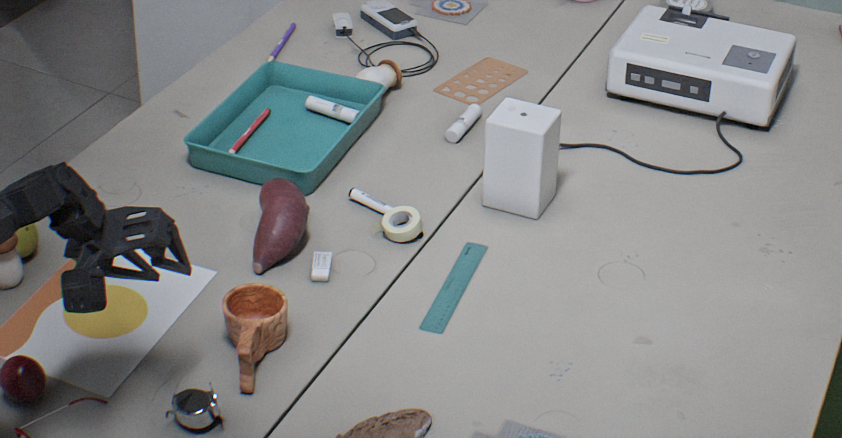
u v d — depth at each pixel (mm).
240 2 2871
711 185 2049
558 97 2278
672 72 2217
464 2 2588
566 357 1640
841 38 2582
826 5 3877
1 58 3743
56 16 4037
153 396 1486
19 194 1218
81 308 1303
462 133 2115
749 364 1649
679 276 1821
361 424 1470
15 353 1516
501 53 2415
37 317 1588
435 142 2107
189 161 1985
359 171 2008
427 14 2543
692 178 2065
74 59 3783
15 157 3252
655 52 2244
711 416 1551
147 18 2841
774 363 1653
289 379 1549
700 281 1813
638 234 1911
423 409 1500
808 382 1620
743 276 1830
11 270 1624
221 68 2274
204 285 1701
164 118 2097
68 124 3437
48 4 4112
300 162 2010
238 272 1739
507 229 1898
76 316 1603
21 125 3403
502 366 1613
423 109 2203
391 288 1743
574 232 1904
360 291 1730
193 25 2871
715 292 1791
